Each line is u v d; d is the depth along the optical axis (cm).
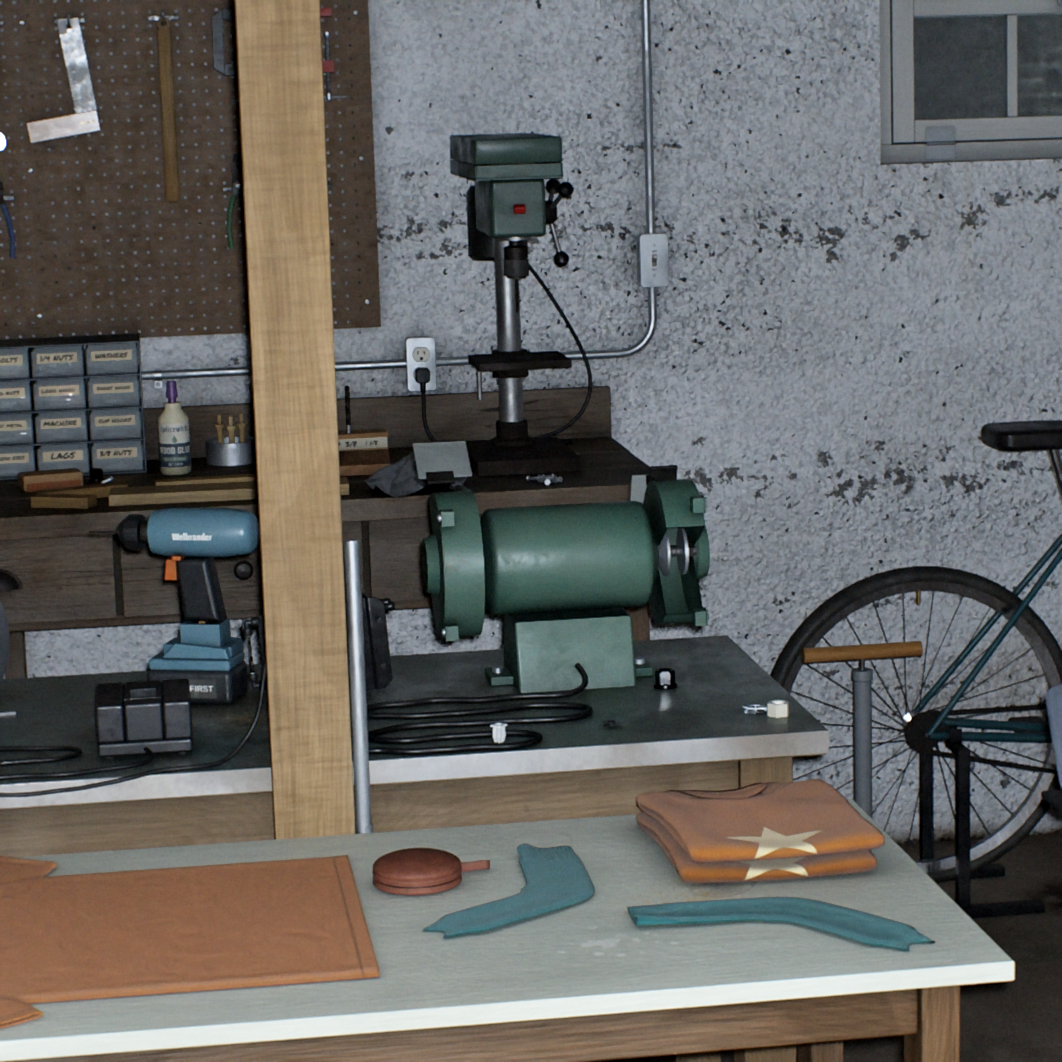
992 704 559.2
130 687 314.8
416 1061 246.0
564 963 251.1
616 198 530.8
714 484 542.8
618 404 537.4
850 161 536.5
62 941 260.5
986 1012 460.8
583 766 307.8
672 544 351.4
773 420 542.9
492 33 521.3
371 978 248.6
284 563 294.4
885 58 539.0
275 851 290.4
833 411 544.5
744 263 536.3
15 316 513.7
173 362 522.8
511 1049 247.1
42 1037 235.5
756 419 542.4
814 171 535.8
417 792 309.6
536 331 532.3
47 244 512.3
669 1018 248.9
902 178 538.6
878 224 539.3
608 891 272.7
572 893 270.6
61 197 511.3
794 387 542.3
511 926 262.5
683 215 533.4
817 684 553.1
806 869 273.8
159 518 331.5
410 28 518.8
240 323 520.3
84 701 337.3
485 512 337.8
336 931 261.1
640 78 527.3
